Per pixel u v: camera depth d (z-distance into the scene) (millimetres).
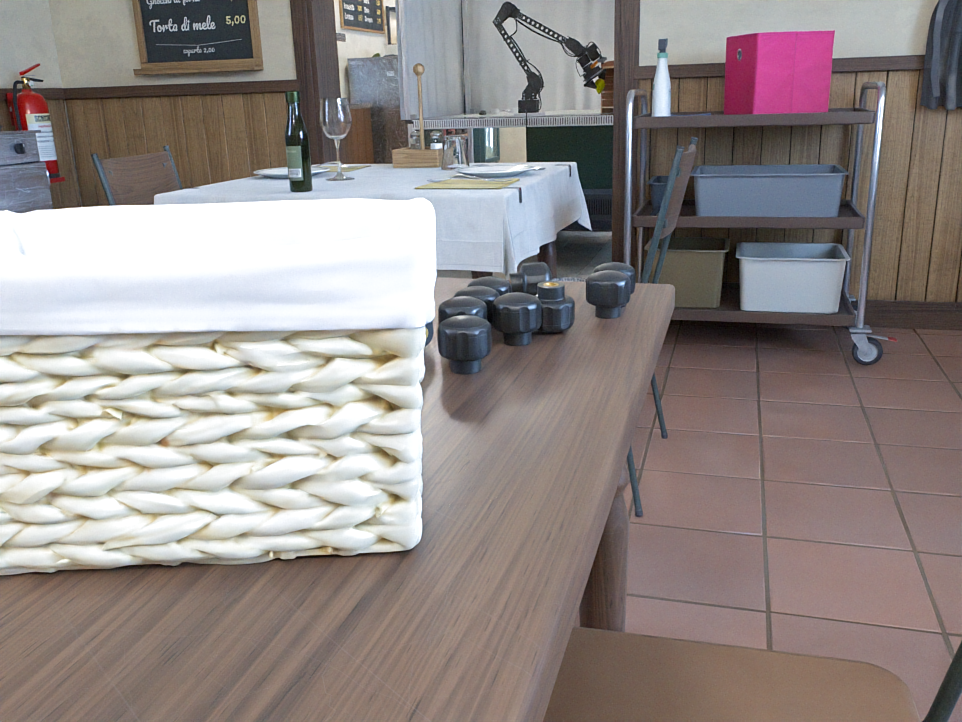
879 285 3481
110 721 295
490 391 608
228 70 3884
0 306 336
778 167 3342
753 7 3322
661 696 735
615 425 539
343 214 481
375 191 1894
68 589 376
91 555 378
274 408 368
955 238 3359
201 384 356
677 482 2199
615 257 3733
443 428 543
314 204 477
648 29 3444
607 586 947
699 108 3477
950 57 3134
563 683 755
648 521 2008
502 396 597
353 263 341
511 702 298
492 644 329
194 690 309
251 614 353
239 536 384
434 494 454
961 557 1816
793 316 3071
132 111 4168
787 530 1947
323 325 348
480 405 581
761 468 2269
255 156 4061
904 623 1602
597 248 5464
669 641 808
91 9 4074
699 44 3410
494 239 1777
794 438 2454
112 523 375
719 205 3107
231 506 375
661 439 2473
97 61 4142
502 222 1767
